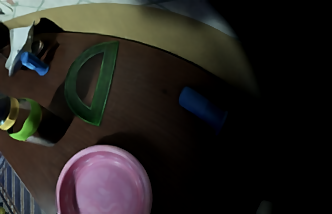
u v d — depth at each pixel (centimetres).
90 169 18.5
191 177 9.2
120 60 14.9
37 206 133.4
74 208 19.9
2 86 37.9
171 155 11.2
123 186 15.1
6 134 34.6
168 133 11.4
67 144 22.4
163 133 11.9
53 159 24.3
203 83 6.5
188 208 9.2
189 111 8.8
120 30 13.2
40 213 130.2
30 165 28.2
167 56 9.4
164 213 11.5
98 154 16.8
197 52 5.3
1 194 176.2
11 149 32.8
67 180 19.9
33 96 28.5
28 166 28.6
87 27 17.7
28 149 28.8
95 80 18.4
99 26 15.5
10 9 20.9
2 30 37.4
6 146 34.3
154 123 12.7
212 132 6.8
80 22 17.2
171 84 10.1
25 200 145.5
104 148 15.2
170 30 6.2
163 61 10.1
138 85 13.6
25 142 29.6
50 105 25.1
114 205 15.7
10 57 32.1
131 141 15.1
